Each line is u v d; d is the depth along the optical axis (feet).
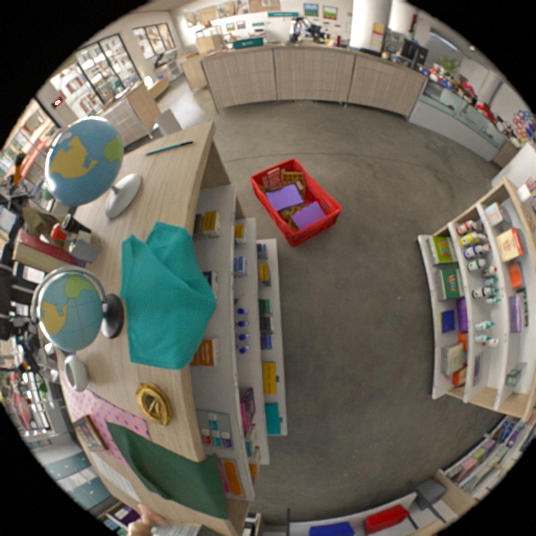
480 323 2.025
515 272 1.296
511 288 1.390
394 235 4.085
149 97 4.711
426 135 5.268
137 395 0.677
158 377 0.726
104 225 1.004
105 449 0.505
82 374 0.634
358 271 3.931
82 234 0.760
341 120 5.395
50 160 0.275
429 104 4.051
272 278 3.613
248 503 0.982
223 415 1.398
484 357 1.939
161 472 0.537
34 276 5.311
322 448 2.966
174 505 0.424
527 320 0.945
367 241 4.087
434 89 9.098
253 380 2.245
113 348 0.771
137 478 0.488
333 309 3.774
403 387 3.180
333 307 3.784
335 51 2.898
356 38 4.431
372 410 3.126
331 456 2.872
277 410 2.851
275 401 3.030
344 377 3.402
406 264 3.886
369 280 3.865
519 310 1.055
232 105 5.622
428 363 3.242
